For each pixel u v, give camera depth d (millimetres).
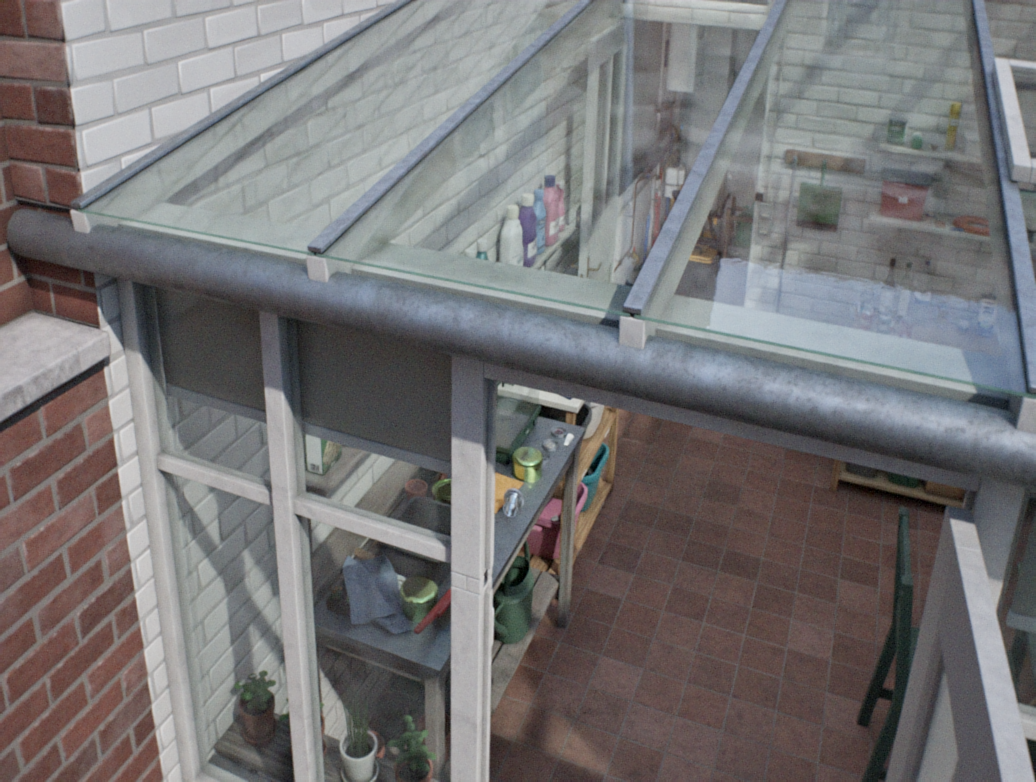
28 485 1998
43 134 2009
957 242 5258
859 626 4552
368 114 3142
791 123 5446
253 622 2931
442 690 3046
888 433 1399
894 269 5451
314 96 2738
